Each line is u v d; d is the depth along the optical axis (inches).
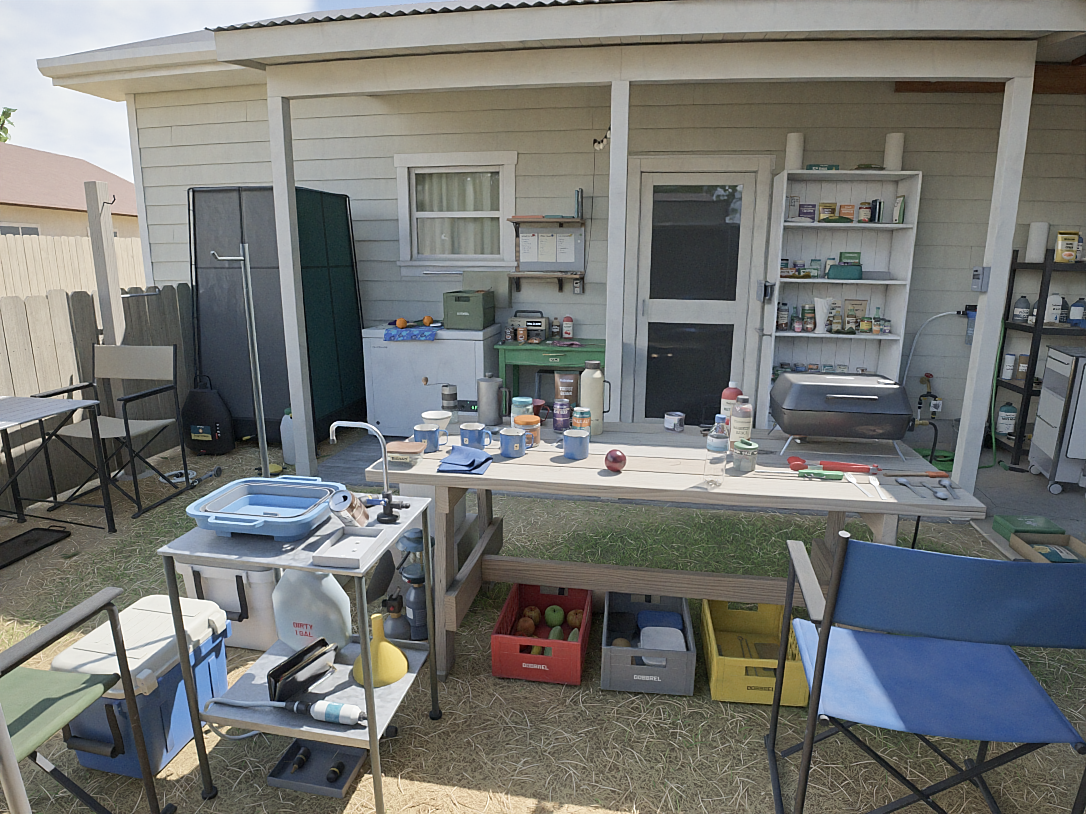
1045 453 160.92
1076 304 166.33
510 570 91.73
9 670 43.73
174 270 219.07
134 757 63.67
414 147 196.17
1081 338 177.38
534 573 91.22
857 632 63.94
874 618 47.27
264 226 167.47
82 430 135.92
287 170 140.59
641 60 123.93
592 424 91.65
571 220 181.16
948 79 117.35
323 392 181.47
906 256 167.50
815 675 49.93
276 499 65.10
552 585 91.19
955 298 181.02
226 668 82.91
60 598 98.77
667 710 77.21
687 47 122.05
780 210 169.46
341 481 155.39
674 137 183.63
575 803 63.51
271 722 61.12
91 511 135.15
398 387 186.97
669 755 70.02
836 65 118.53
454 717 75.78
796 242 182.98
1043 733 48.67
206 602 75.05
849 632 63.85
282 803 62.65
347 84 134.11
